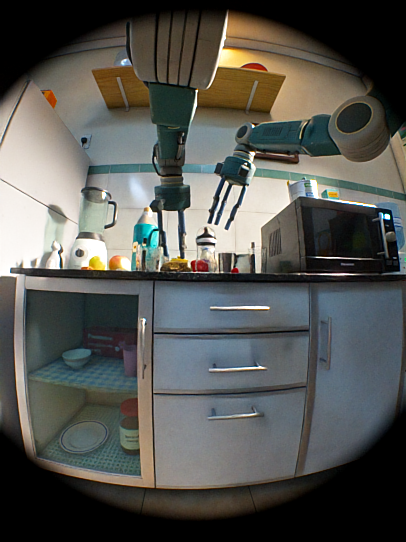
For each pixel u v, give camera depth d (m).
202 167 1.096
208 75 0.146
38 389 0.557
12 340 0.538
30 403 0.504
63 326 0.751
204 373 0.508
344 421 0.495
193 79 0.153
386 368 0.522
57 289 0.523
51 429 0.580
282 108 1.196
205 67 0.138
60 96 1.160
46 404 0.583
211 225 1.051
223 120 1.156
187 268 0.585
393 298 0.556
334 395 0.507
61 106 1.145
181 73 0.146
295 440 0.485
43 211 0.701
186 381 0.503
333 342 0.530
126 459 0.546
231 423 0.490
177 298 0.533
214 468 0.467
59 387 0.678
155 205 0.416
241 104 1.128
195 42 0.118
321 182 1.118
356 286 0.556
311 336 0.530
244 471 0.467
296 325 0.534
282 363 0.518
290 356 0.521
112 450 0.580
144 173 1.079
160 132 0.265
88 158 1.017
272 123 0.404
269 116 1.178
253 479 0.462
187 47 0.121
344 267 0.577
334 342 0.530
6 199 0.510
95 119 1.131
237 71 0.890
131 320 0.945
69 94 1.163
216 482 0.459
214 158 1.111
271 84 0.950
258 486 0.507
